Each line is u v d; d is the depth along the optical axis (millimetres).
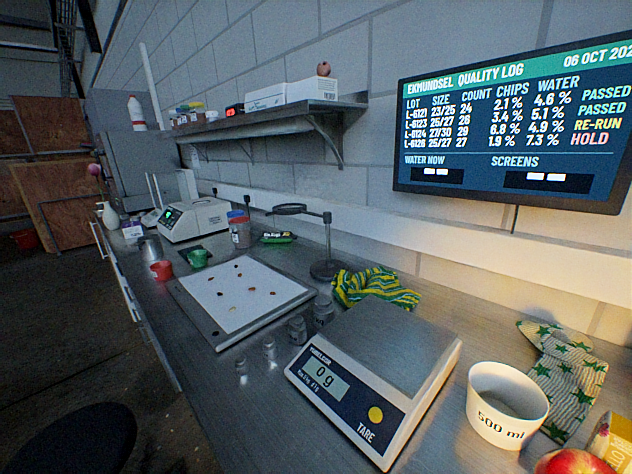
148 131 1873
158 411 1393
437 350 465
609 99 404
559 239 553
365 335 511
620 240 495
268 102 847
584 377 464
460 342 501
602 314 544
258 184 1421
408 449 378
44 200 3482
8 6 7501
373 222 855
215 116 1220
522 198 522
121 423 783
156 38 1912
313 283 838
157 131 1911
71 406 1442
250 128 970
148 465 1152
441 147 608
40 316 2278
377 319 554
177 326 670
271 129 878
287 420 428
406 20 663
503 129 514
